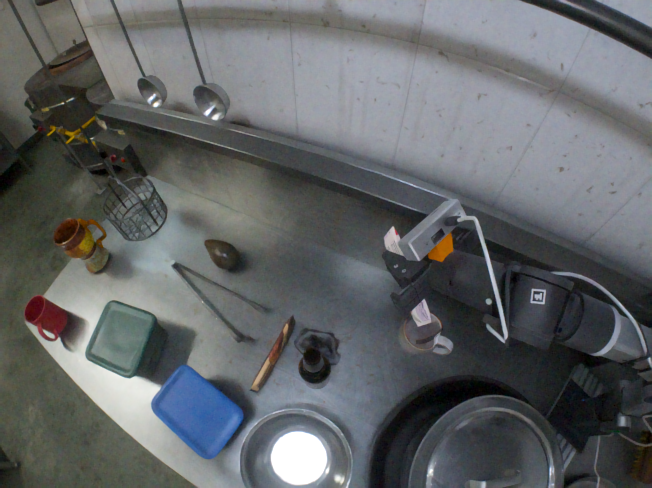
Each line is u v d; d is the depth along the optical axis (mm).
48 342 619
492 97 356
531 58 289
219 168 729
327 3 347
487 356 637
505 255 451
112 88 711
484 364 627
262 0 375
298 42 416
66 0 1597
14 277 1531
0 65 1738
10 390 1120
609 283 395
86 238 669
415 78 389
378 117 473
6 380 1147
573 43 247
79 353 613
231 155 572
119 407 553
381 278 755
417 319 416
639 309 373
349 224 676
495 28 284
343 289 737
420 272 358
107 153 1278
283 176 643
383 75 408
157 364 618
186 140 597
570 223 439
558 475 358
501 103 356
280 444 537
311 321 691
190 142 597
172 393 512
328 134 550
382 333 676
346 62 415
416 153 496
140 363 532
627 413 339
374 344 661
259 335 670
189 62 533
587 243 447
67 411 1118
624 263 427
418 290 348
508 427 417
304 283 746
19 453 943
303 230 787
